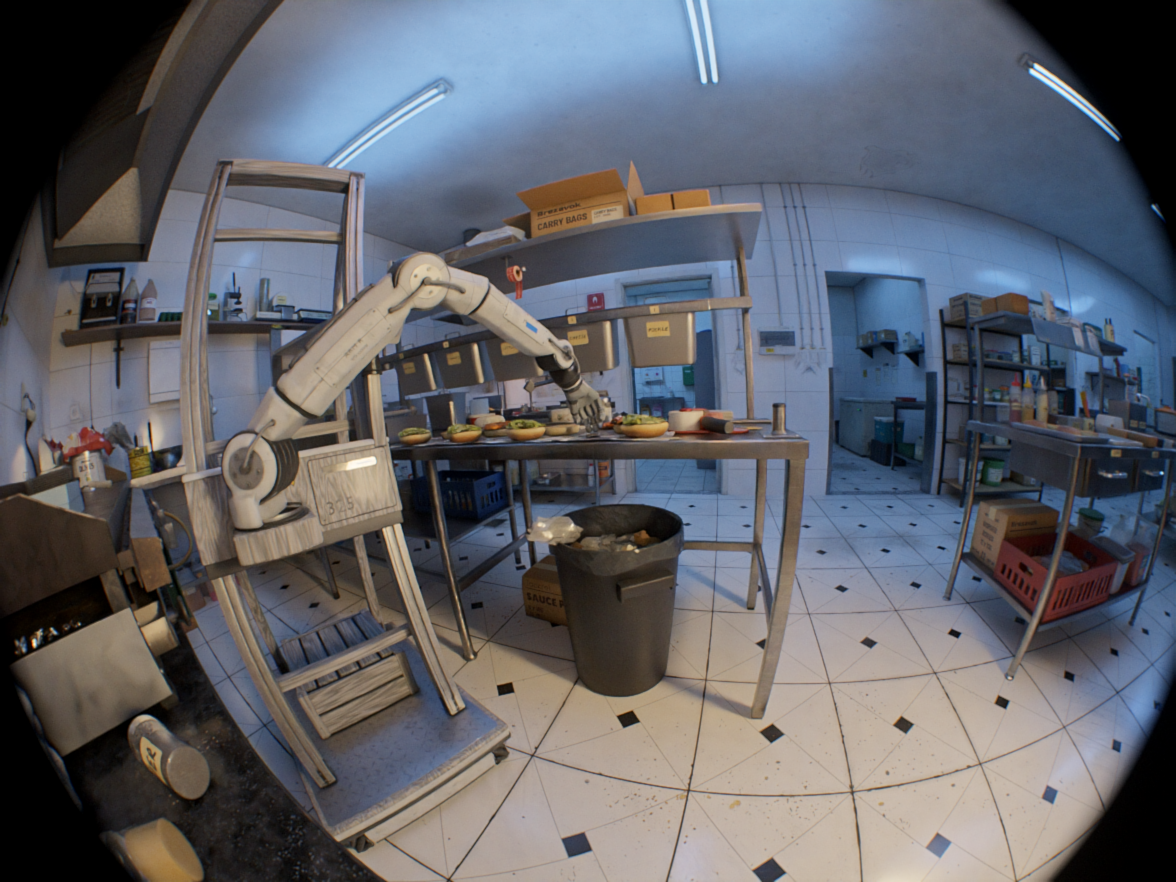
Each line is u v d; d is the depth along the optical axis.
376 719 0.735
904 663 0.895
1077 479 0.417
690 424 0.924
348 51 0.744
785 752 0.724
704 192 0.896
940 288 2.145
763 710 0.856
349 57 0.790
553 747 0.857
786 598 0.783
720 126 1.814
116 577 0.162
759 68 1.156
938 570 1.386
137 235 0.611
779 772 0.664
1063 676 0.374
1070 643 0.457
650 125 1.876
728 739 0.821
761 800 0.594
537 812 0.635
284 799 0.166
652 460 5.278
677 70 1.294
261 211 1.727
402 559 0.779
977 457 0.999
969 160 1.144
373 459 0.713
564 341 0.823
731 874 0.411
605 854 0.513
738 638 1.288
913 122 1.111
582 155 2.256
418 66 1.051
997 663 0.658
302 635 0.850
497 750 0.768
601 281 3.273
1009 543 0.780
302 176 0.575
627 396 3.408
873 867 0.288
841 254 2.464
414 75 1.113
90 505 0.242
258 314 1.800
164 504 1.316
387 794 0.509
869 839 0.367
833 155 1.863
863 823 0.418
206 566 0.405
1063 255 1.194
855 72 0.920
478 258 1.102
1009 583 0.741
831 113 1.382
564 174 2.524
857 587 1.461
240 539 0.383
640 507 1.281
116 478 0.650
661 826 0.578
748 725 0.857
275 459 0.432
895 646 0.996
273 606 1.481
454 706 0.797
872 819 0.417
